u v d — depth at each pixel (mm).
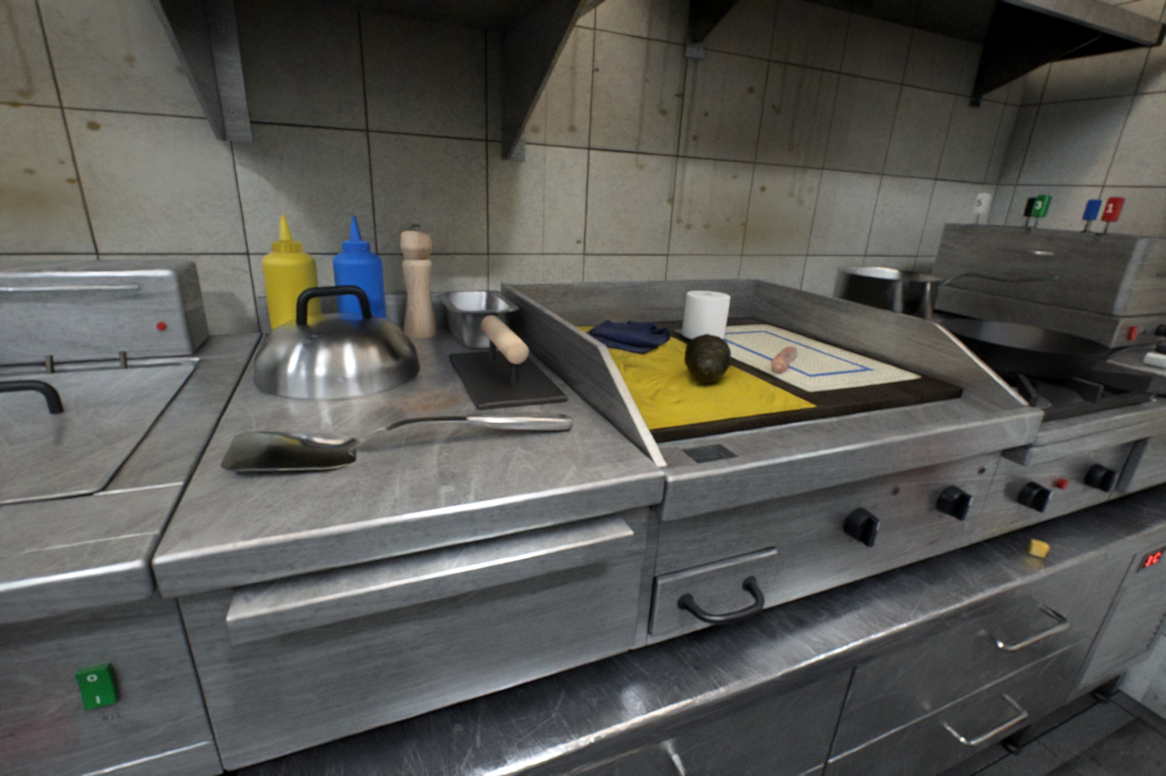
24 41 706
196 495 427
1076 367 836
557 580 516
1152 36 1113
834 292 1184
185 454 488
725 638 681
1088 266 1038
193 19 685
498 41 921
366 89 871
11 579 330
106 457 468
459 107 932
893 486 709
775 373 835
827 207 1311
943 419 748
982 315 1225
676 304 1158
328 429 552
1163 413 881
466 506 433
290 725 455
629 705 585
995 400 779
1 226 757
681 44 1044
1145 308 1025
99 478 436
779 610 732
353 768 507
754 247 1267
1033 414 722
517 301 914
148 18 745
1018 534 932
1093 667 1127
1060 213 1386
